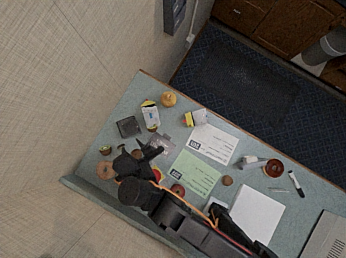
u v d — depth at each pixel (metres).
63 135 0.559
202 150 0.810
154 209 0.405
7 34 0.270
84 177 0.791
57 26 0.339
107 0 0.418
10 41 0.280
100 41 0.475
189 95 1.754
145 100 0.817
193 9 1.110
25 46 0.305
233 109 1.757
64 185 0.690
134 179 0.374
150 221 0.761
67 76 0.435
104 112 0.745
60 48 0.372
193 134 0.813
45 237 0.420
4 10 0.249
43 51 0.341
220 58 1.777
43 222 0.459
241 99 1.760
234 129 0.820
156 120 0.748
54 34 0.342
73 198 0.640
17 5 0.261
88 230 0.525
